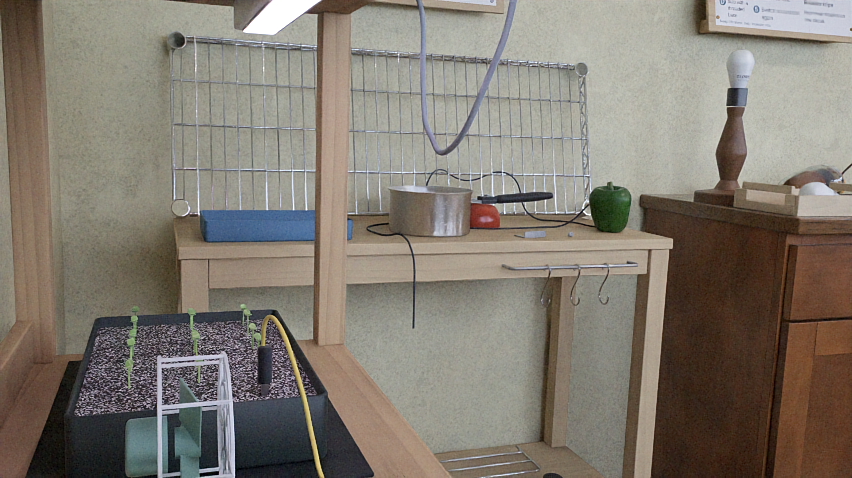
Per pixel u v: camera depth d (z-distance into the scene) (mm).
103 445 544
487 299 1772
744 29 1808
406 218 1340
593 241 1378
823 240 1481
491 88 1694
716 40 1873
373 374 1705
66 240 1451
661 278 1446
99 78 1427
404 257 1272
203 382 645
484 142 1708
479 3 1595
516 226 1535
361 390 777
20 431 650
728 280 1596
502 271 1338
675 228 1756
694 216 1684
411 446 645
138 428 420
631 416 1500
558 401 1798
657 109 1847
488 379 1806
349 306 1661
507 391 1828
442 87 1655
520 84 1716
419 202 1325
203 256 1150
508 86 1653
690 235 1707
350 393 767
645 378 1469
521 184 1755
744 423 1561
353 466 594
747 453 1555
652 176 1872
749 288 1540
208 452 570
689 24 1840
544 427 1880
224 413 437
